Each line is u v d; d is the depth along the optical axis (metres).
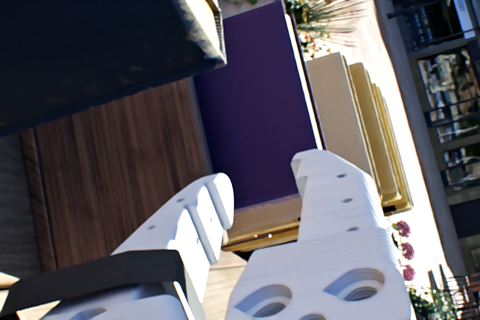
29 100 0.312
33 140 0.523
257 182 0.491
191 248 0.139
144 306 0.087
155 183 0.490
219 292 0.830
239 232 0.663
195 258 0.139
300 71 0.516
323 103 0.653
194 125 0.486
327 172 0.135
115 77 0.304
